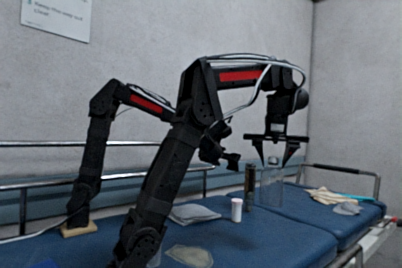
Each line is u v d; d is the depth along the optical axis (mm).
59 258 538
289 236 713
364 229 908
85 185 663
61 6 830
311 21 2070
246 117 1533
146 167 1076
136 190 1025
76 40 868
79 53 876
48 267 497
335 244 714
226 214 876
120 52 976
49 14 808
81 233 659
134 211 417
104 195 936
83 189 655
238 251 609
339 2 1921
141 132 1053
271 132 589
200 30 1252
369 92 1741
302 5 1955
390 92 1644
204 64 413
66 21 842
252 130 1580
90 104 649
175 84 1161
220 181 1367
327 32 1988
